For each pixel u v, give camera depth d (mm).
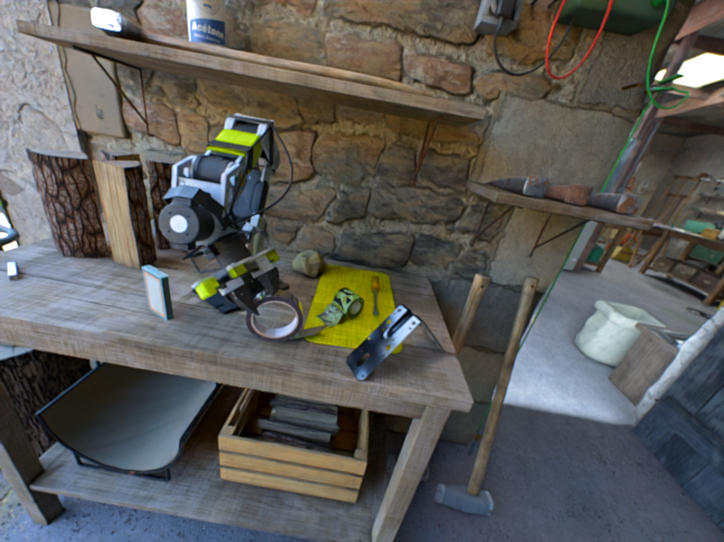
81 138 843
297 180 863
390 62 722
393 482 647
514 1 591
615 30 648
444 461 1194
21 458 709
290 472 775
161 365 530
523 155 780
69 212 628
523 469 1222
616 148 758
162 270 686
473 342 1049
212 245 451
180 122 818
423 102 560
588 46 677
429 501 1046
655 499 1202
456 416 1212
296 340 538
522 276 927
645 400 1522
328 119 792
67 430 768
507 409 1516
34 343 530
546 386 1737
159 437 874
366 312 666
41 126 837
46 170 587
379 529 698
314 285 748
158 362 528
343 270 860
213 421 977
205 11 619
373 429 1054
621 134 744
